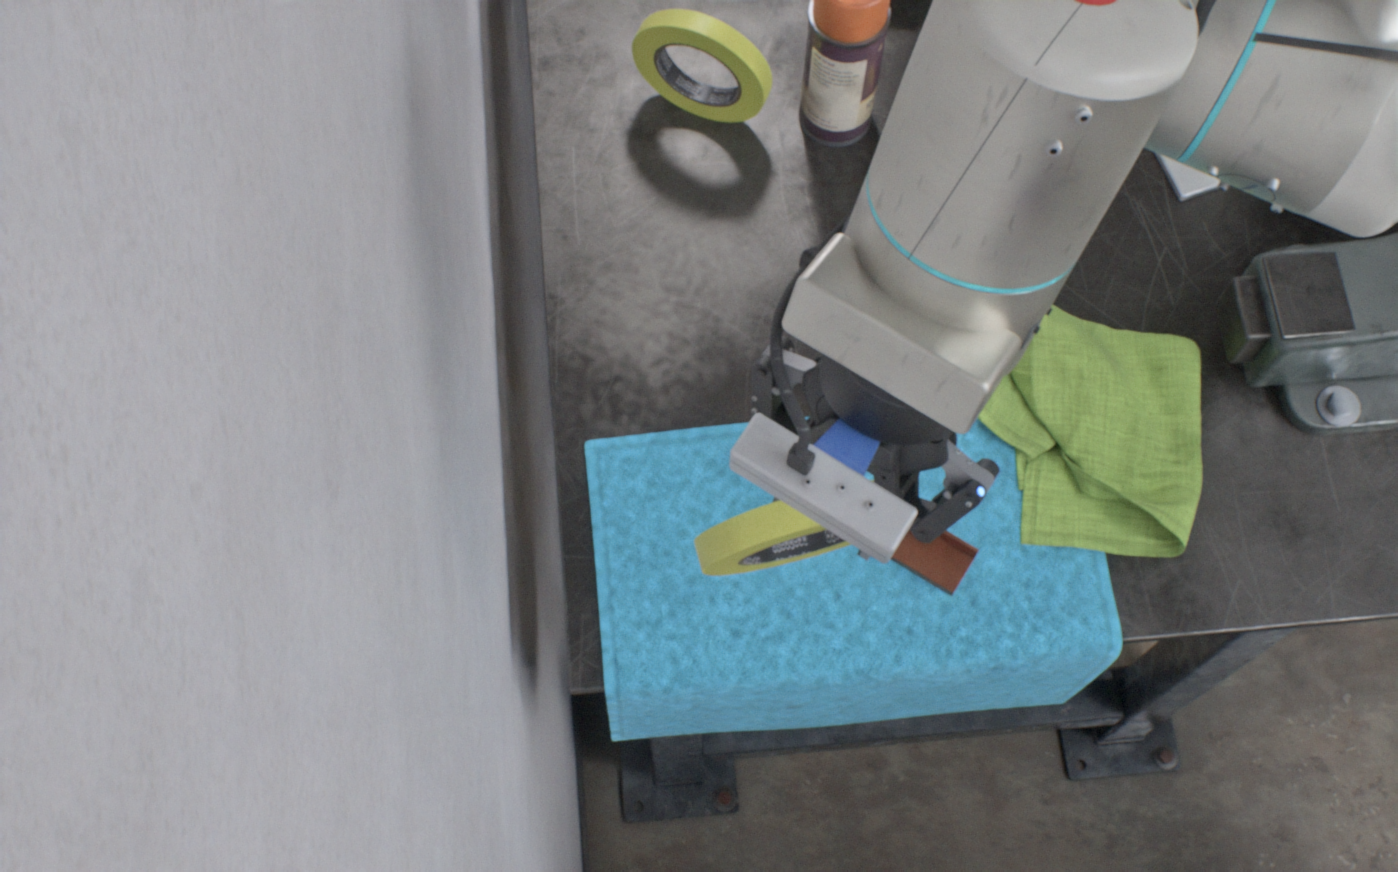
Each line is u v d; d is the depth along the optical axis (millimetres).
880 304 669
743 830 2069
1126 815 2077
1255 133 651
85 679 348
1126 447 1288
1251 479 1290
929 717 1957
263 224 554
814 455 727
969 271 643
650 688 1226
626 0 1457
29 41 347
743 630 1239
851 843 2063
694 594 1250
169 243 439
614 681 1224
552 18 1450
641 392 1317
